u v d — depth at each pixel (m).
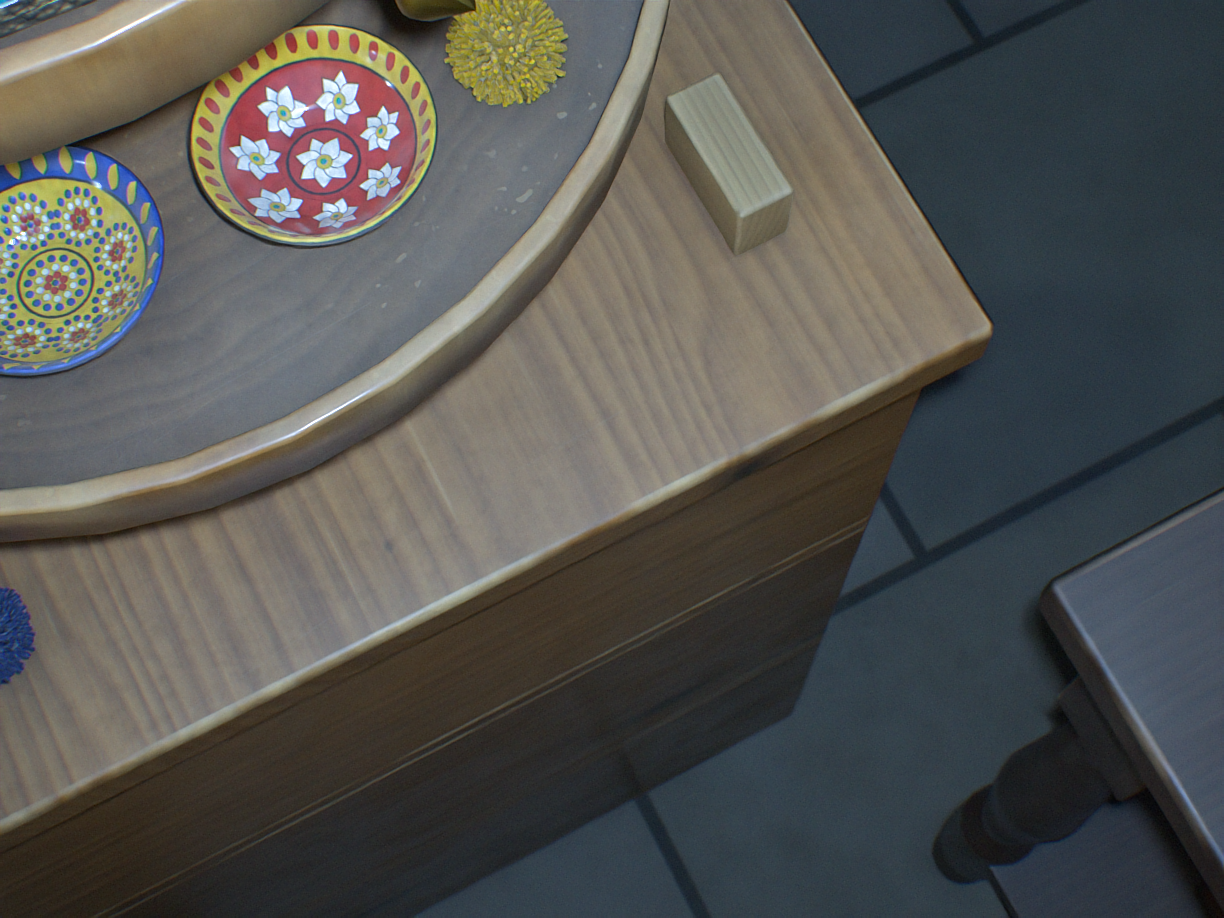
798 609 1.131
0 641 0.675
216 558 0.712
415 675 0.822
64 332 0.595
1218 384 1.699
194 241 0.617
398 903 1.364
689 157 0.750
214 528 0.716
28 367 0.569
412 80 0.607
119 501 0.557
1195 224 1.756
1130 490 1.662
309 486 0.722
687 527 0.830
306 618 0.704
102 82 0.428
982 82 1.808
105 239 0.605
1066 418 1.686
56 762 0.684
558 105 0.636
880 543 1.643
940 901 1.535
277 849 0.996
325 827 1.007
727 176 0.729
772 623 1.129
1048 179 1.771
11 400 0.597
